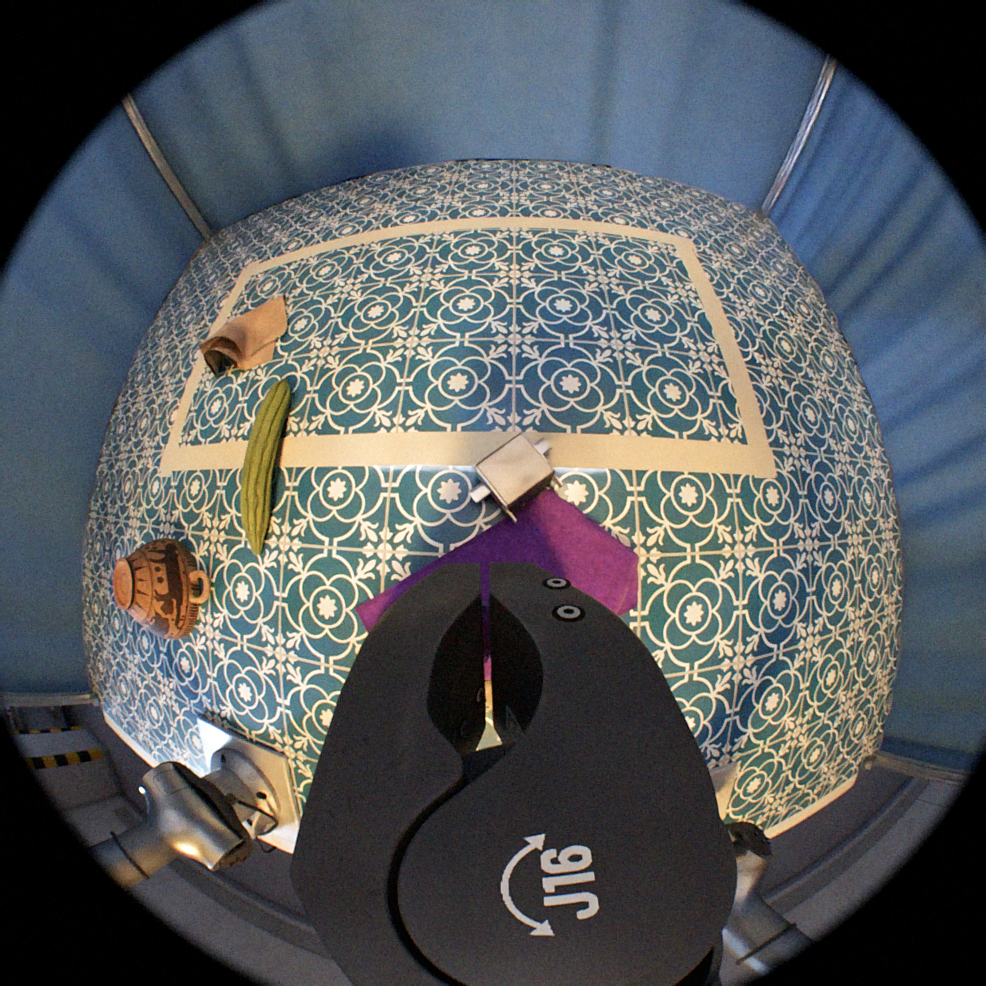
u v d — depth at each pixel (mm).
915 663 185
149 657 258
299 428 329
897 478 289
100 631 259
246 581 288
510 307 360
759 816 196
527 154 473
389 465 315
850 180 170
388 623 75
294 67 158
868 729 202
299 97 241
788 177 321
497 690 103
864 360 328
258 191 445
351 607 282
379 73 241
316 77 207
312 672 266
